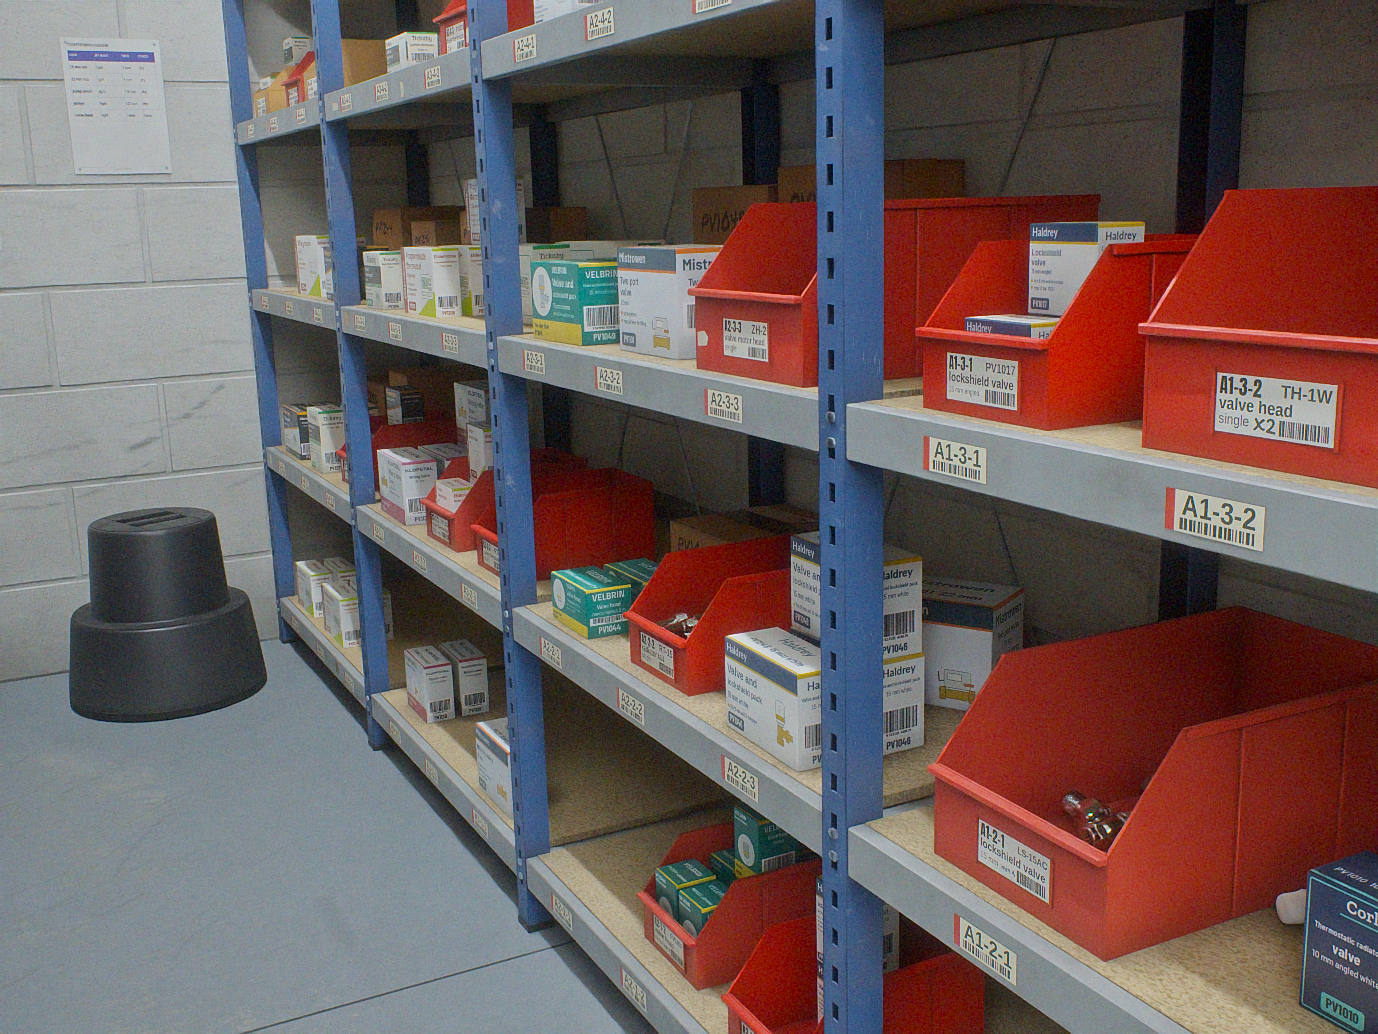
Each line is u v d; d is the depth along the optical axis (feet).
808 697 4.521
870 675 4.095
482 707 8.792
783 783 4.478
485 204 6.200
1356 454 2.622
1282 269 3.187
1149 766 4.283
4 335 10.459
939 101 5.707
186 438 11.183
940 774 3.843
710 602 5.834
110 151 10.566
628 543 7.196
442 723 8.634
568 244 6.798
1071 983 3.341
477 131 6.178
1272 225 3.148
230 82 10.809
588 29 5.055
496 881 7.432
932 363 3.704
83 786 8.839
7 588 10.779
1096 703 4.137
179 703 9.976
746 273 4.834
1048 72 5.142
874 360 3.912
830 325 3.905
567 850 6.876
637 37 4.731
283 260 11.292
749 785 4.663
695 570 5.773
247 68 10.782
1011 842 3.643
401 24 11.258
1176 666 4.261
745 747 4.790
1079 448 3.106
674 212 7.850
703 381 4.610
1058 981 3.383
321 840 7.979
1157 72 4.693
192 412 11.170
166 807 8.487
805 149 6.625
